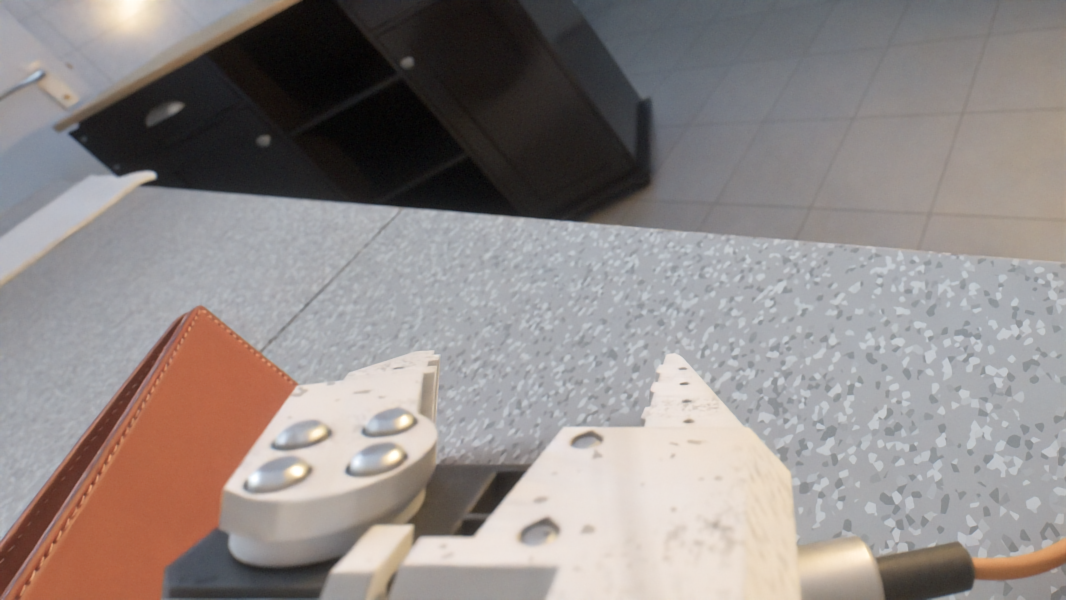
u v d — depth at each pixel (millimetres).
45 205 1047
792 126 1924
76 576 158
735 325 243
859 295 229
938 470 174
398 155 2068
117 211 803
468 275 348
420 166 1918
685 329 252
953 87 1744
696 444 94
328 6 2012
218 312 448
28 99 2054
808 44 2263
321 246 459
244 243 529
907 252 234
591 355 263
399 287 369
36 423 436
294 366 352
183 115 1690
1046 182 1371
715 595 65
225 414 212
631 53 2884
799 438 198
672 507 80
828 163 1723
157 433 191
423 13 1690
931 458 177
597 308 283
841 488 181
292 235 498
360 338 346
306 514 75
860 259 241
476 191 2304
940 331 205
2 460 415
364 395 101
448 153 1903
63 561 157
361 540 75
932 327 207
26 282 728
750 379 221
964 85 1731
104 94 1686
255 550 75
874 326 217
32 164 2042
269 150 1758
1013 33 1813
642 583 67
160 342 215
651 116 2205
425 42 1725
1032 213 1326
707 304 257
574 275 308
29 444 416
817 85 2037
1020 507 160
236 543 76
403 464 82
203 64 1652
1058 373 180
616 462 89
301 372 345
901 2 2211
